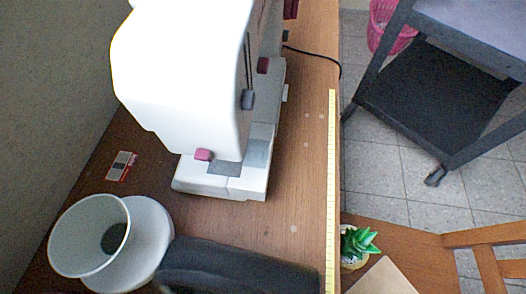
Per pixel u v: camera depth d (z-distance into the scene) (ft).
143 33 0.628
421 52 4.629
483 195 3.863
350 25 6.051
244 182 1.114
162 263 0.780
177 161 1.449
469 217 3.690
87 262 0.842
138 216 1.021
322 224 1.266
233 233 1.244
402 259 2.088
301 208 1.308
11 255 1.103
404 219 3.676
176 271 0.554
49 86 1.178
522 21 2.607
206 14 0.674
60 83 1.232
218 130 0.737
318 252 1.199
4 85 0.992
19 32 1.021
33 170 1.153
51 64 1.174
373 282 1.998
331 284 1.129
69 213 0.855
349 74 5.202
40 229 1.226
